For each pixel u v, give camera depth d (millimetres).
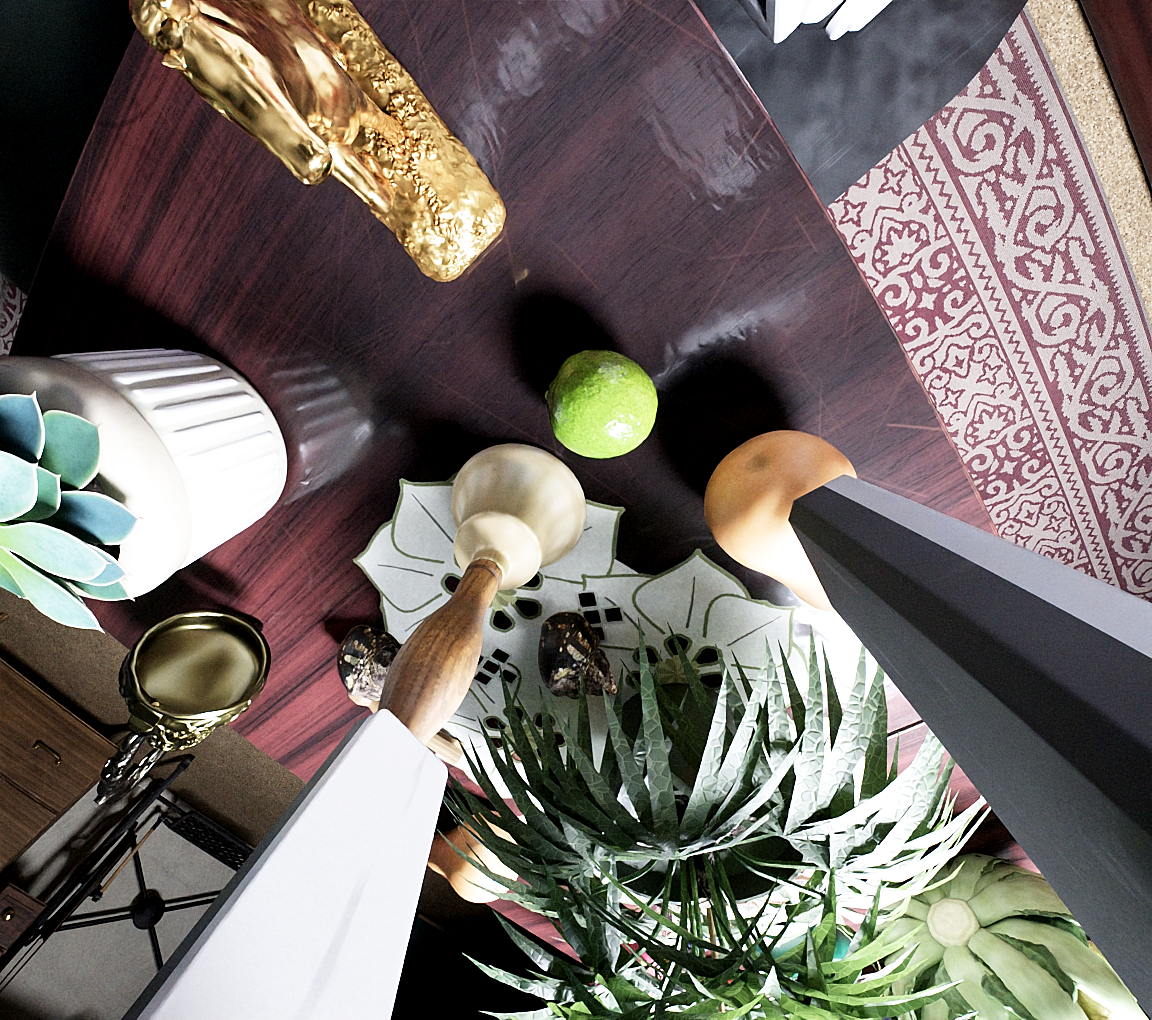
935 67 429
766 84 458
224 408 209
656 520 244
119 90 181
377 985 53
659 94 164
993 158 575
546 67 164
